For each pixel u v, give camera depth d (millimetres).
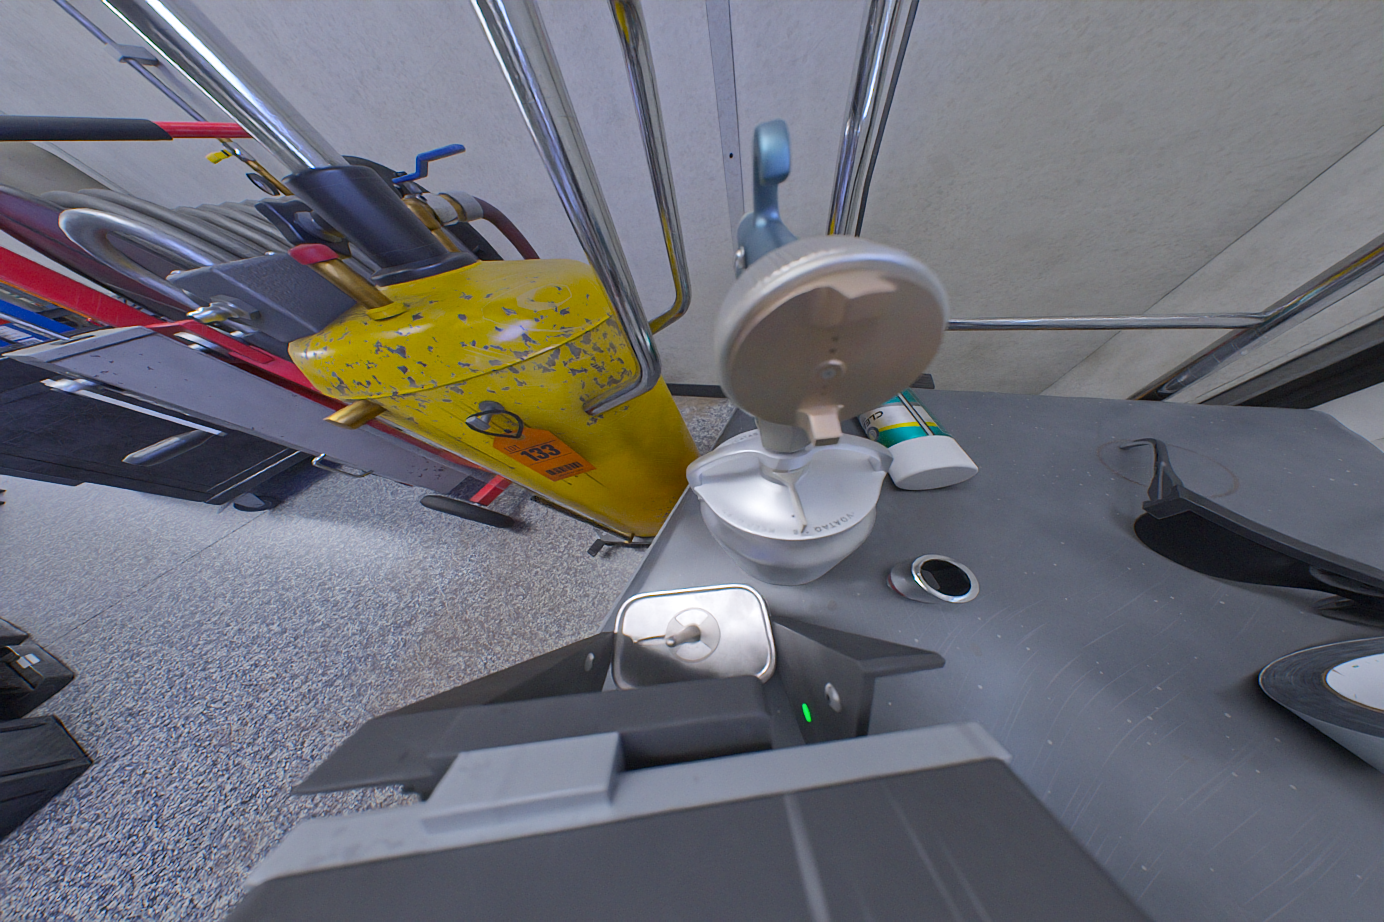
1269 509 206
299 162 184
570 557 797
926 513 245
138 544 1154
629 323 186
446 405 229
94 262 452
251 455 1086
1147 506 191
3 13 642
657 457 426
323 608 806
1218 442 248
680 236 294
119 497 1463
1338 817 121
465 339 203
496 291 219
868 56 203
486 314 205
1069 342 686
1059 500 234
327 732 593
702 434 1086
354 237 215
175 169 903
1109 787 135
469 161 668
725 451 109
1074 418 291
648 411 366
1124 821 128
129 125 524
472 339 204
